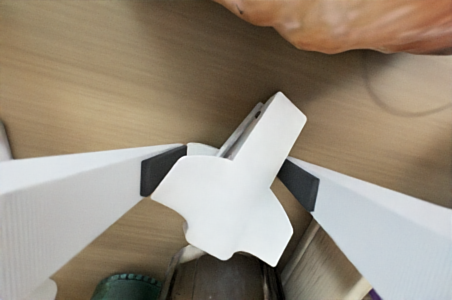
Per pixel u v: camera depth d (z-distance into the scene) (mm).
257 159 54
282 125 58
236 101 77
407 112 82
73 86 73
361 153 90
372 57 72
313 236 103
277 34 68
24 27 64
